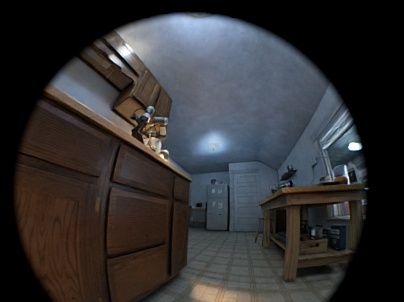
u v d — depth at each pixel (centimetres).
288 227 75.2
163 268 62.8
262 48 69.8
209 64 105.3
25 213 13.2
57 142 20.6
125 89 90.7
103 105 81.0
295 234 68.6
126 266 40.5
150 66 106.7
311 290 41.9
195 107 186.0
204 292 65.9
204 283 78.2
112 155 41.0
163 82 134.8
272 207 115.8
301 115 123.9
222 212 394.2
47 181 18.8
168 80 131.8
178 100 170.9
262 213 335.0
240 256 137.4
